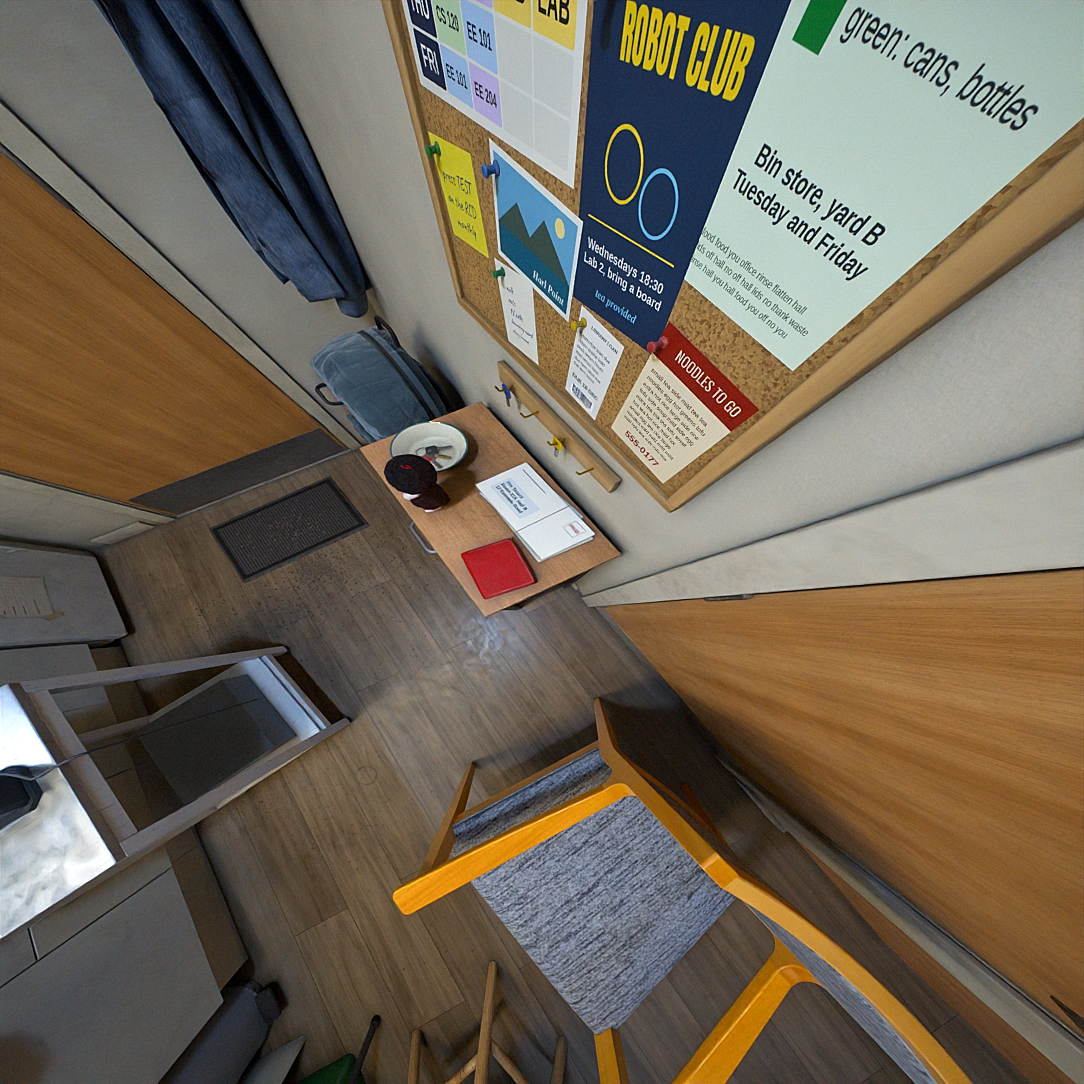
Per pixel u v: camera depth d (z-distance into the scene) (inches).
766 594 13.57
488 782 47.57
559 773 34.12
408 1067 39.33
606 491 19.57
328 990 41.43
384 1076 39.15
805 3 4.07
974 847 13.21
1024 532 5.47
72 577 51.50
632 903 29.86
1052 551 5.35
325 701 51.05
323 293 30.34
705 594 16.54
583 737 48.99
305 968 42.08
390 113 12.91
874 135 4.27
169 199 27.17
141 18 16.88
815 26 4.11
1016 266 4.29
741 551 11.94
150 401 40.66
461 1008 40.73
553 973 28.76
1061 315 4.25
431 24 8.47
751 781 40.36
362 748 49.11
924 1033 15.16
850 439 7.18
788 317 6.30
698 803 42.12
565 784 33.36
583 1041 39.70
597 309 10.16
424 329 28.79
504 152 9.15
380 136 14.56
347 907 43.77
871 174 4.49
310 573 56.95
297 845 45.82
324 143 20.15
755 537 11.65
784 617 13.57
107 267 29.15
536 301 12.47
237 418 47.70
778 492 9.61
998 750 9.39
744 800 46.38
